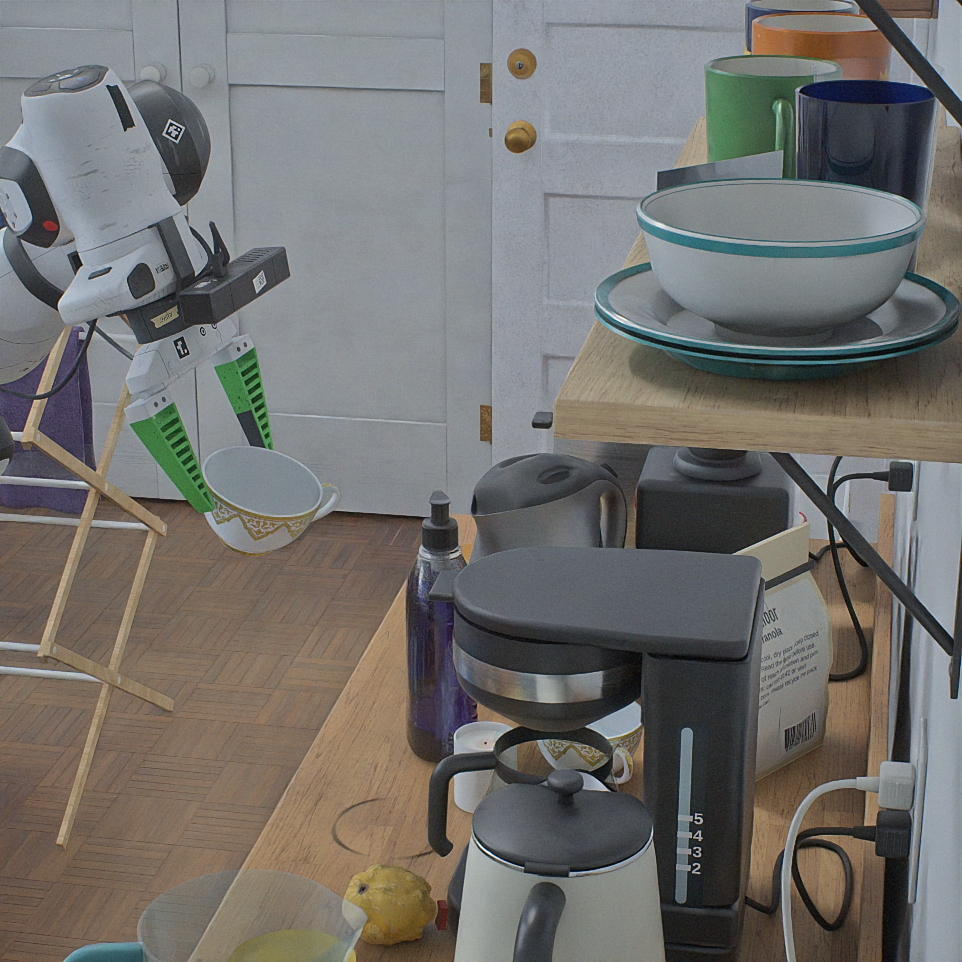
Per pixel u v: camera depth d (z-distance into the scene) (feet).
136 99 5.733
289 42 15.215
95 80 5.365
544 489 6.531
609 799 4.642
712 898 5.147
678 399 3.269
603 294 3.498
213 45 15.326
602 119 14.513
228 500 5.532
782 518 6.816
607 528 6.938
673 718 5.001
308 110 15.398
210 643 14.221
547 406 15.294
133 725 13.093
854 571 7.732
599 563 5.358
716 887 5.134
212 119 15.517
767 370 3.312
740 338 3.426
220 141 15.564
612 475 6.830
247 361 5.834
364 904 5.308
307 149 15.500
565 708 5.095
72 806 11.757
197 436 16.411
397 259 15.660
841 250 3.227
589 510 6.642
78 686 13.604
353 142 15.418
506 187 14.762
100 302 5.297
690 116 14.394
